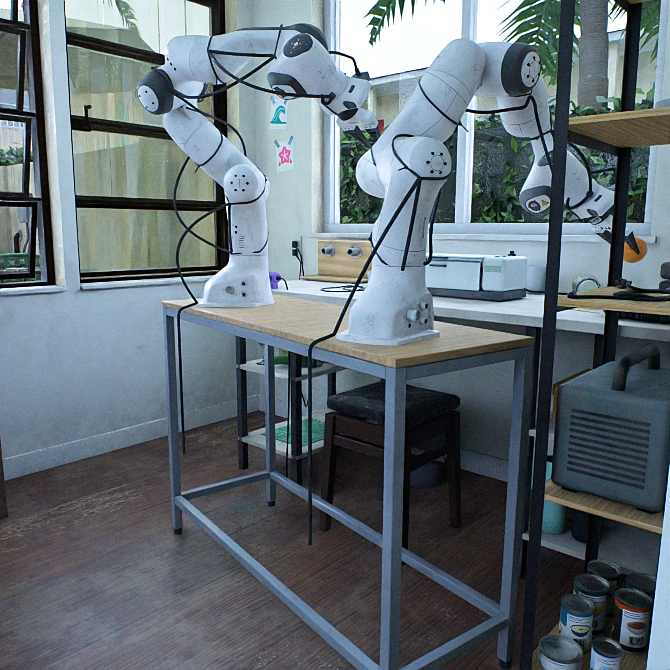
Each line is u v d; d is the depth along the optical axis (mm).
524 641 1255
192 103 1673
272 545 1901
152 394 2836
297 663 1377
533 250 2215
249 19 2997
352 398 1884
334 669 1359
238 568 1770
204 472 2473
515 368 1253
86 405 2599
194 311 1661
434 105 1187
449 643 1247
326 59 1339
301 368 2239
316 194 2923
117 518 2070
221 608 1579
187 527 2012
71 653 1403
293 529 2004
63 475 2430
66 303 2483
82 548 1871
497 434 2404
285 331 1295
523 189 1572
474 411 2460
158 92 1556
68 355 2514
